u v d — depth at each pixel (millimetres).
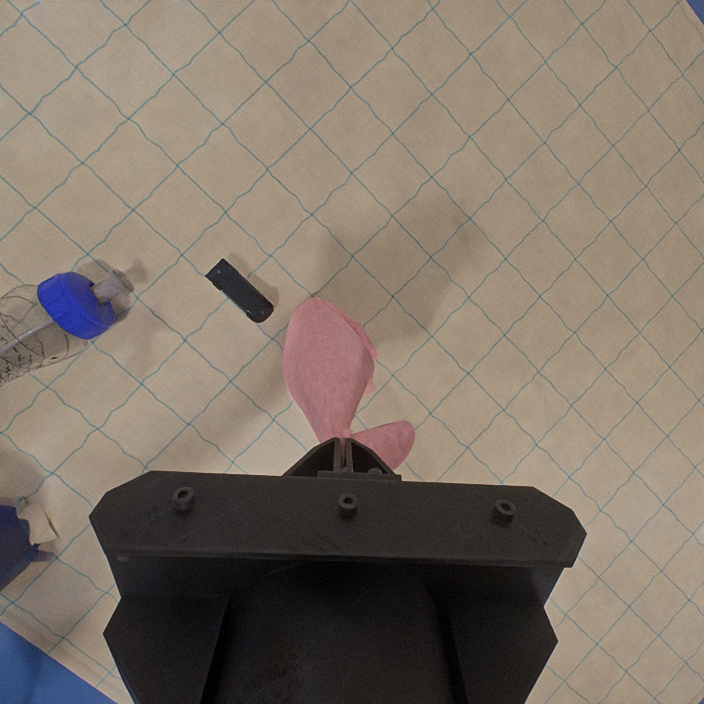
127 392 394
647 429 482
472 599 101
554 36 433
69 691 405
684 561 503
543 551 81
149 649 86
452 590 99
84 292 331
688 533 501
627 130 453
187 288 395
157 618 91
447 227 430
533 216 443
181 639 88
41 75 365
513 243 442
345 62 403
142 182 383
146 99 379
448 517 87
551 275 451
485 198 434
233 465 413
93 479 394
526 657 90
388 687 71
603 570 486
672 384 483
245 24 387
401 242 423
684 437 490
